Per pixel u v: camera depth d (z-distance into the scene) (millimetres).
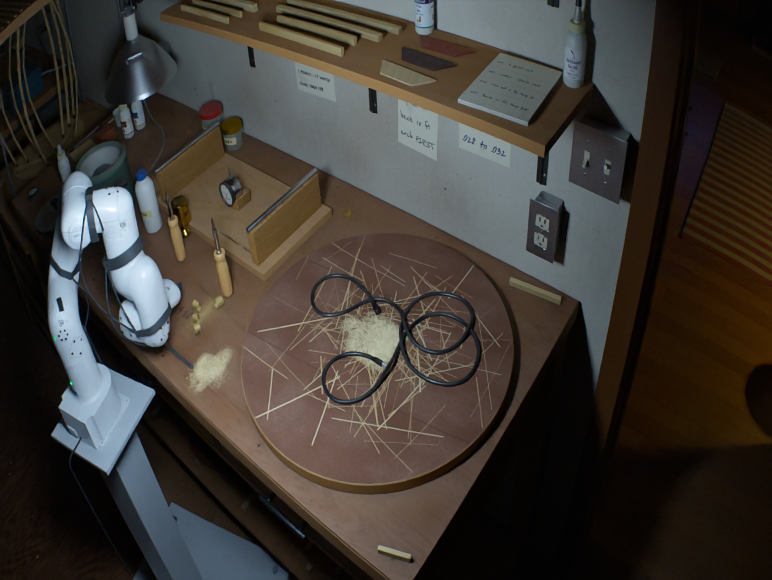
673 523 1977
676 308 2650
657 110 1063
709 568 1831
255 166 1837
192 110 2109
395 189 1652
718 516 1958
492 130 1059
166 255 1594
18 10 1708
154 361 1352
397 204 1674
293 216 1568
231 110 1984
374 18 1384
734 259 2827
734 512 1953
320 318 1383
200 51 1950
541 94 1100
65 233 1087
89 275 1563
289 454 1151
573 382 1542
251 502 1937
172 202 1583
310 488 1131
